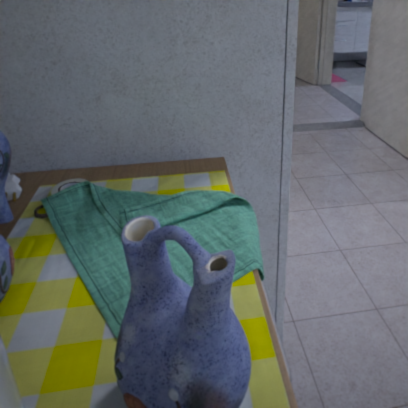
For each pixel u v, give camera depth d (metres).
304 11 4.126
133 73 0.556
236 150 0.624
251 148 0.627
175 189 0.502
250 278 0.353
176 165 0.569
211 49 0.563
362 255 1.624
